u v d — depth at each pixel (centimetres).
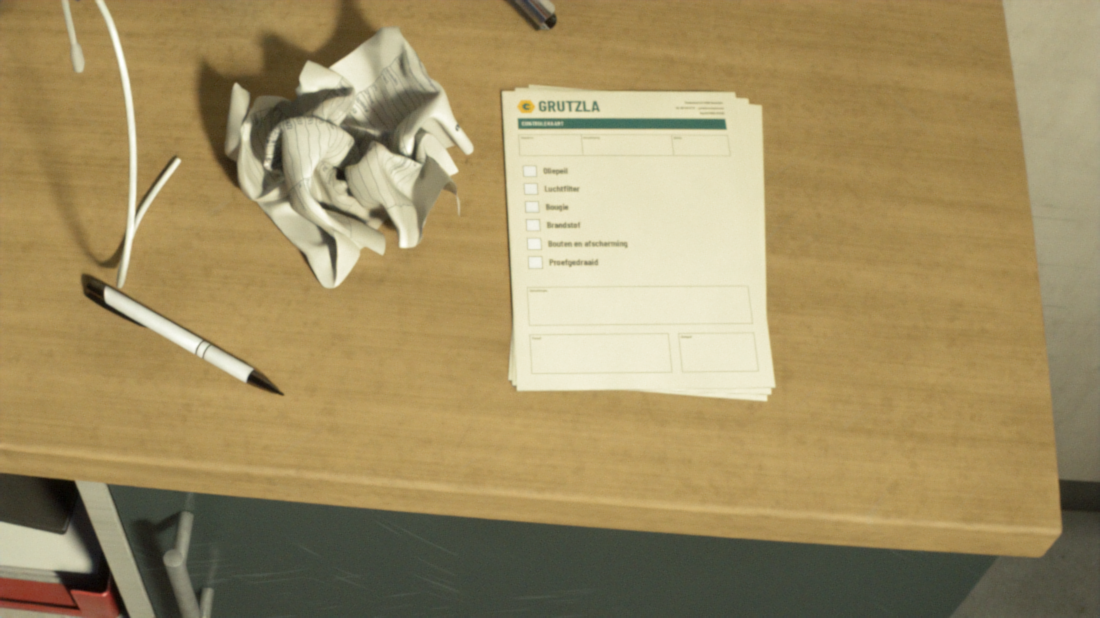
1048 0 117.5
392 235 101.5
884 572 103.2
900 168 103.9
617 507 93.4
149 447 94.6
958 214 102.2
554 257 100.4
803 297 99.3
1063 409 169.3
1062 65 123.5
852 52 108.5
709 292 99.2
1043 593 184.8
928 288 99.6
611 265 100.1
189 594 105.6
